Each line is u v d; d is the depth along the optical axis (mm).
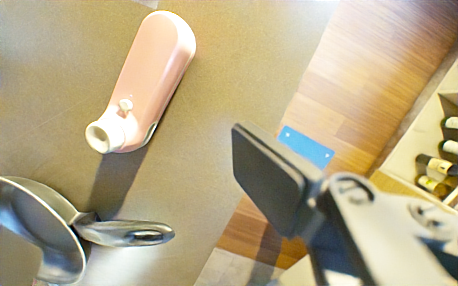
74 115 167
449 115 833
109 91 156
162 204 198
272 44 134
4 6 134
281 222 51
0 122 177
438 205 624
